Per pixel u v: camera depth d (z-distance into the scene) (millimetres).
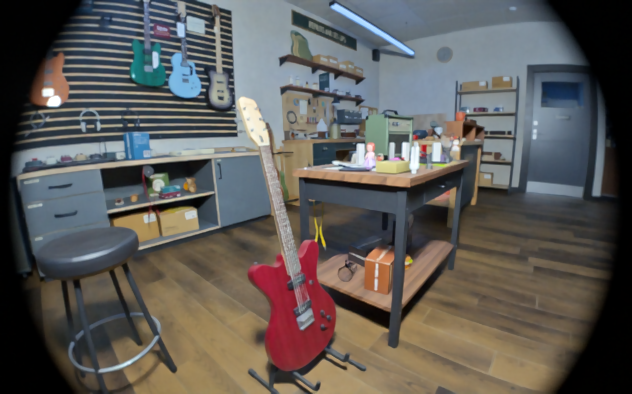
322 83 4236
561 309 1266
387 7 3755
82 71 1997
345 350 1137
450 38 4620
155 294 1578
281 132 3843
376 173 1074
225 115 3130
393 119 1667
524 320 1230
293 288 946
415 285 1294
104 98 2177
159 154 2622
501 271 1749
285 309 912
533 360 969
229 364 1060
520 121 4168
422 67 5076
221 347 1158
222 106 2956
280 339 884
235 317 1375
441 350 1100
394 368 1024
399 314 1104
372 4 3673
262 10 3299
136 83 2361
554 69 3636
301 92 4035
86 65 2013
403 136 1767
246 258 2096
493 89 4066
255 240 2479
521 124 4167
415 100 5304
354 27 4534
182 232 2463
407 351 1111
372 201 1088
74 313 1327
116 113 2275
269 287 874
